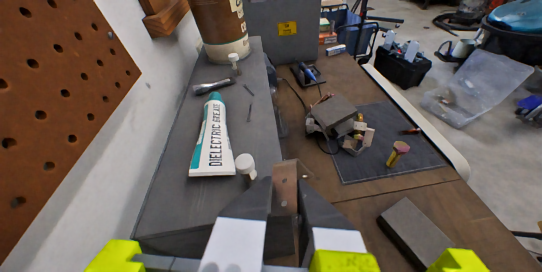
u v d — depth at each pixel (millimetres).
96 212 179
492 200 1218
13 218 106
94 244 172
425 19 3551
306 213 108
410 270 308
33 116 123
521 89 1957
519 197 1217
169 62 368
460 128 1657
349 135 519
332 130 504
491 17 1682
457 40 2849
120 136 222
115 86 195
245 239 79
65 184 156
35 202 117
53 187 127
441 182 408
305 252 98
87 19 174
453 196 385
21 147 114
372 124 541
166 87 342
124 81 209
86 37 170
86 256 163
